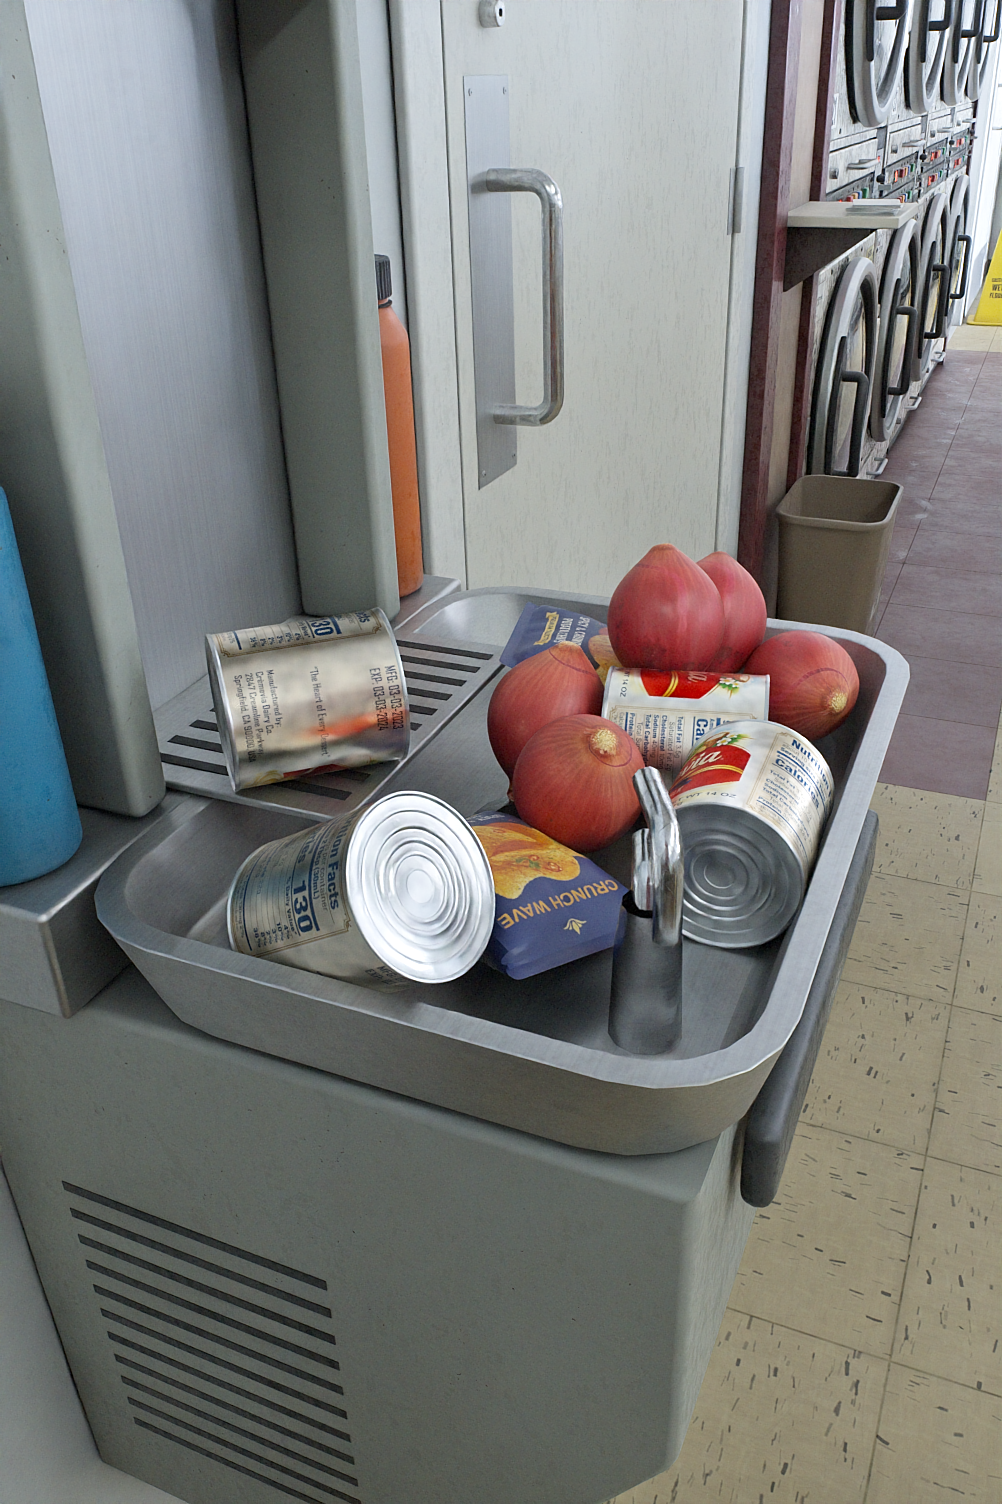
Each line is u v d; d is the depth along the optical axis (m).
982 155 5.939
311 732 0.597
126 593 0.575
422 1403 0.631
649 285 1.490
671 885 0.483
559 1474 0.611
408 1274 0.582
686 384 1.718
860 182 2.715
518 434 1.195
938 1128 1.560
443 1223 0.552
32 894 0.565
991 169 6.687
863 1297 1.348
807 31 2.034
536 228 1.150
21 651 0.533
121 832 0.611
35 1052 0.625
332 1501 0.725
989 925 1.925
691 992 0.568
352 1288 0.607
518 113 1.071
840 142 2.429
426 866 0.516
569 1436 0.591
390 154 0.905
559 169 1.176
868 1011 1.759
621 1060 0.460
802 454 2.542
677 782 0.607
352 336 0.733
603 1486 0.600
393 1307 0.600
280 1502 0.754
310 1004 0.502
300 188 0.702
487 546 1.172
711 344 1.806
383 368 0.791
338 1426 0.679
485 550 1.169
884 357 3.313
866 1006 1.769
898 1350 1.289
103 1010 0.589
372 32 0.854
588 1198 0.504
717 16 1.561
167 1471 0.801
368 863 0.493
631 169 1.362
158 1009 0.588
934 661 2.780
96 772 0.611
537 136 1.116
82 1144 0.648
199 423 0.709
